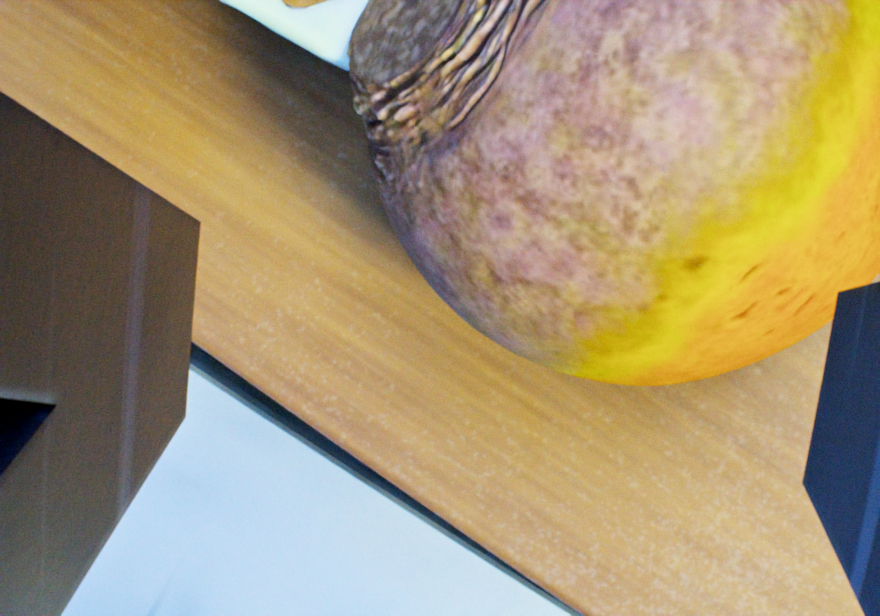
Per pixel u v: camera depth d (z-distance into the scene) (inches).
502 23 10.38
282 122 14.96
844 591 13.71
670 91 9.81
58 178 1.99
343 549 17.33
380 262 14.68
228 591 17.50
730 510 13.95
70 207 2.05
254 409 17.66
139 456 2.57
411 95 10.92
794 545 13.83
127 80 15.26
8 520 1.98
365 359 14.62
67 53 15.40
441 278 11.41
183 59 15.18
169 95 15.17
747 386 14.02
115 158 15.21
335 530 17.36
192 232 2.70
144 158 15.16
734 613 13.86
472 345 14.47
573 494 14.20
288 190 14.89
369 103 11.40
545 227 10.33
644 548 14.05
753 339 11.15
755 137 9.91
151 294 2.50
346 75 14.89
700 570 13.95
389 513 17.28
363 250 14.71
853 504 2.57
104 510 2.41
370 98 11.37
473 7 10.62
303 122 14.92
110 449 2.40
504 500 14.29
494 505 14.31
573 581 14.13
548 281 10.60
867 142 10.40
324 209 14.81
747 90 9.84
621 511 14.11
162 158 15.13
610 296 10.52
